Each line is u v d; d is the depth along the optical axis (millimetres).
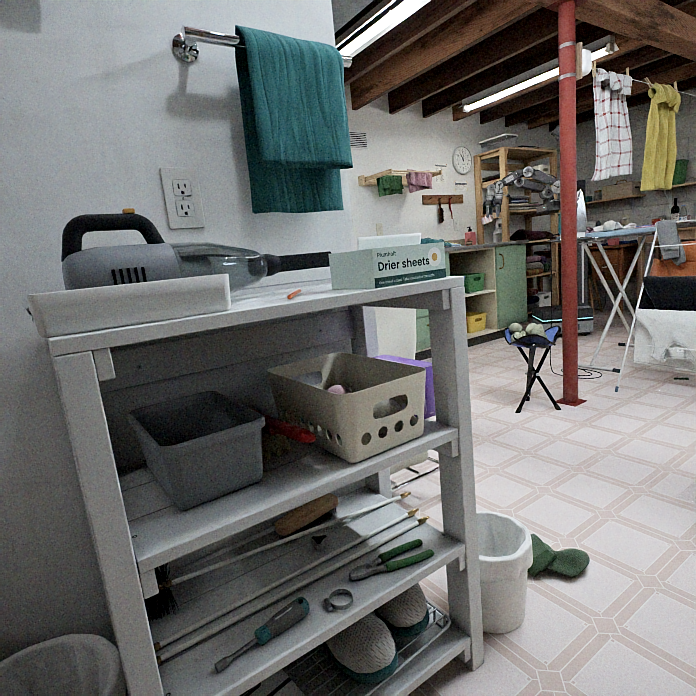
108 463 543
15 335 769
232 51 924
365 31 2394
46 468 813
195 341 909
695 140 4395
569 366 2468
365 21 2363
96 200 816
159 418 870
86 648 805
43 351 794
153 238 718
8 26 725
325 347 1117
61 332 524
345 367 1066
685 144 4465
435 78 3593
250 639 751
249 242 983
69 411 515
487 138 4828
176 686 679
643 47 3455
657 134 2732
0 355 761
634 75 3886
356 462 780
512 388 2866
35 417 797
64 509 835
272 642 740
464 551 935
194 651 738
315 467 783
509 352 3797
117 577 561
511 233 5202
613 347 3613
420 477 1581
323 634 751
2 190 741
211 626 786
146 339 554
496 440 2139
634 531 1398
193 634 773
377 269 757
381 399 781
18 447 787
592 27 2981
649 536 1368
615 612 1109
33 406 793
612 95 2490
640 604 1125
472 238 4564
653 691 912
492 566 1024
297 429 762
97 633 888
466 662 1005
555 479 1743
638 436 2030
